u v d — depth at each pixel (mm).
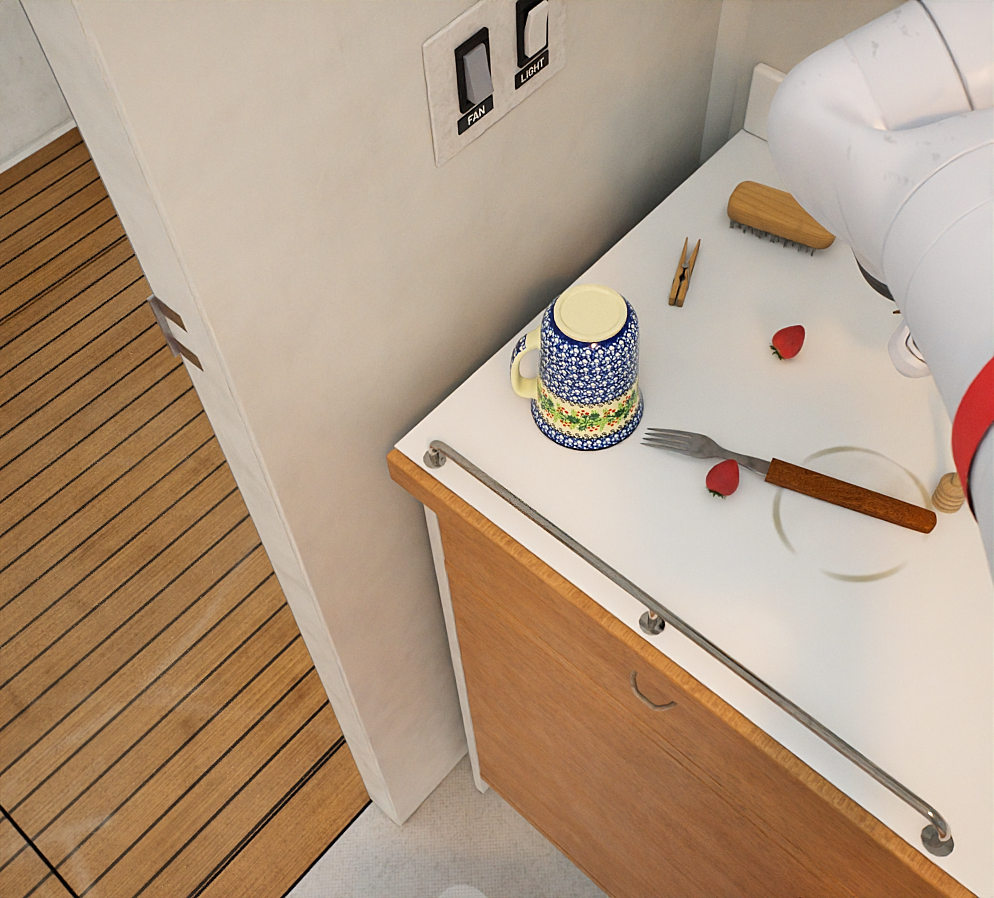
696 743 909
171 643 1776
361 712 1262
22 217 2317
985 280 326
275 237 723
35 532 1903
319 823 1609
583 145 955
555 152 926
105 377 2078
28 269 2237
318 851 1588
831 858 867
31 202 2340
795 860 922
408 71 735
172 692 1731
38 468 1974
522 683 1138
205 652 1764
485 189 877
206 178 652
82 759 1683
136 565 1857
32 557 1876
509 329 1033
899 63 420
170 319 767
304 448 881
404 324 893
